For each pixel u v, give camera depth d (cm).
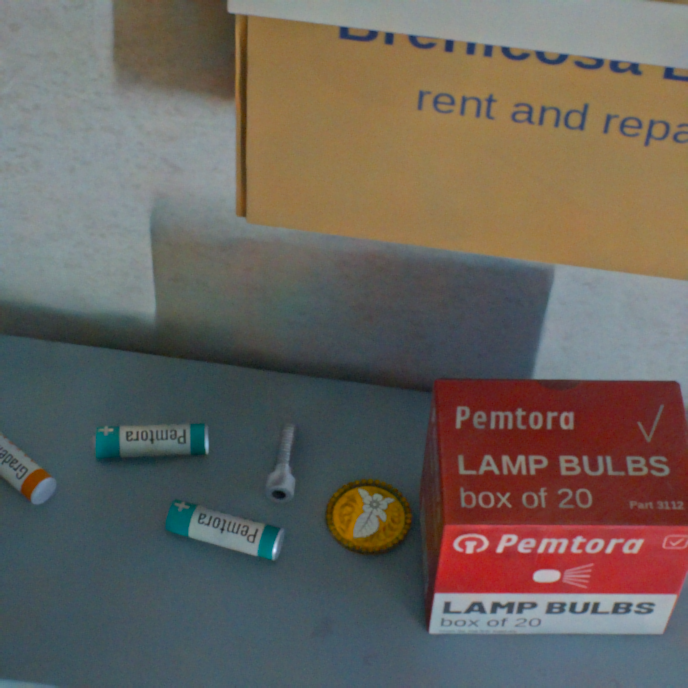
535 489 65.8
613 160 59.7
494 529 64.9
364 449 77.0
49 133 71.0
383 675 70.1
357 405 78.5
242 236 74.3
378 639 71.1
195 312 78.9
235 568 73.0
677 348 76.1
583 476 66.3
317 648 70.8
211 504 74.9
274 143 61.3
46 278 78.5
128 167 71.9
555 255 63.5
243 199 64.0
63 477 75.5
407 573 73.1
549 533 65.2
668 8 54.7
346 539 73.6
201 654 70.4
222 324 79.4
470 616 70.2
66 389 78.4
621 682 70.3
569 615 70.3
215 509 74.7
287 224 64.2
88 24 65.9
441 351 78.6
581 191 61.0
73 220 75.1
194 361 79.7
